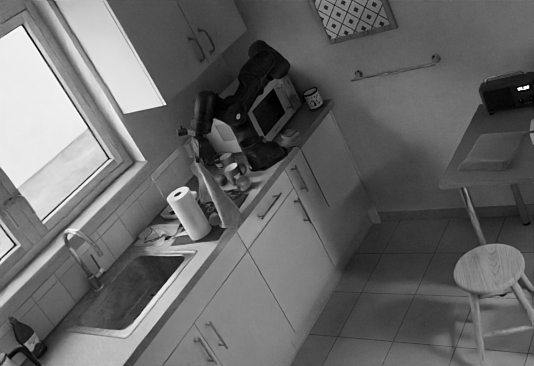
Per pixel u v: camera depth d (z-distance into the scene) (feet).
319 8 11.410
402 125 12.154
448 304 11.057
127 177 11.225
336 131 12.783
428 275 11.869
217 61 13.129
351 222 12.975
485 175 9.346
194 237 10.191
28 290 9.659
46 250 10.153
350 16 11.214
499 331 9.279
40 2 10.313
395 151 12.605
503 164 9.224
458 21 10.403
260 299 10.711
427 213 13.153
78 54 10.642
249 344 10.432
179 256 10.082
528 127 9.871
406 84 11.572
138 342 8.630
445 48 10.794
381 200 13.565
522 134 9.742
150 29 10.375
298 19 11.823
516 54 10.279
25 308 9.582
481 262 9.325
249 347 10.427
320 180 12.252
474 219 9.975
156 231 10.908
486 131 10.297
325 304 12.465
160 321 8.891
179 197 9.886
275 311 10.984
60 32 10.523
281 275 11.172
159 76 10.453
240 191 10.970
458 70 10.925
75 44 10.577
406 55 11.220
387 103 12.013
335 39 11.617
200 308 9.662
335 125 12.770
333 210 12.517
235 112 9.560
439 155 12.168
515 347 9.734
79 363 8.836
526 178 8.888
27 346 9.279
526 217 11.731
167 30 10.654
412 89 11.576
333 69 12.126
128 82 10.629
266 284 10.852
